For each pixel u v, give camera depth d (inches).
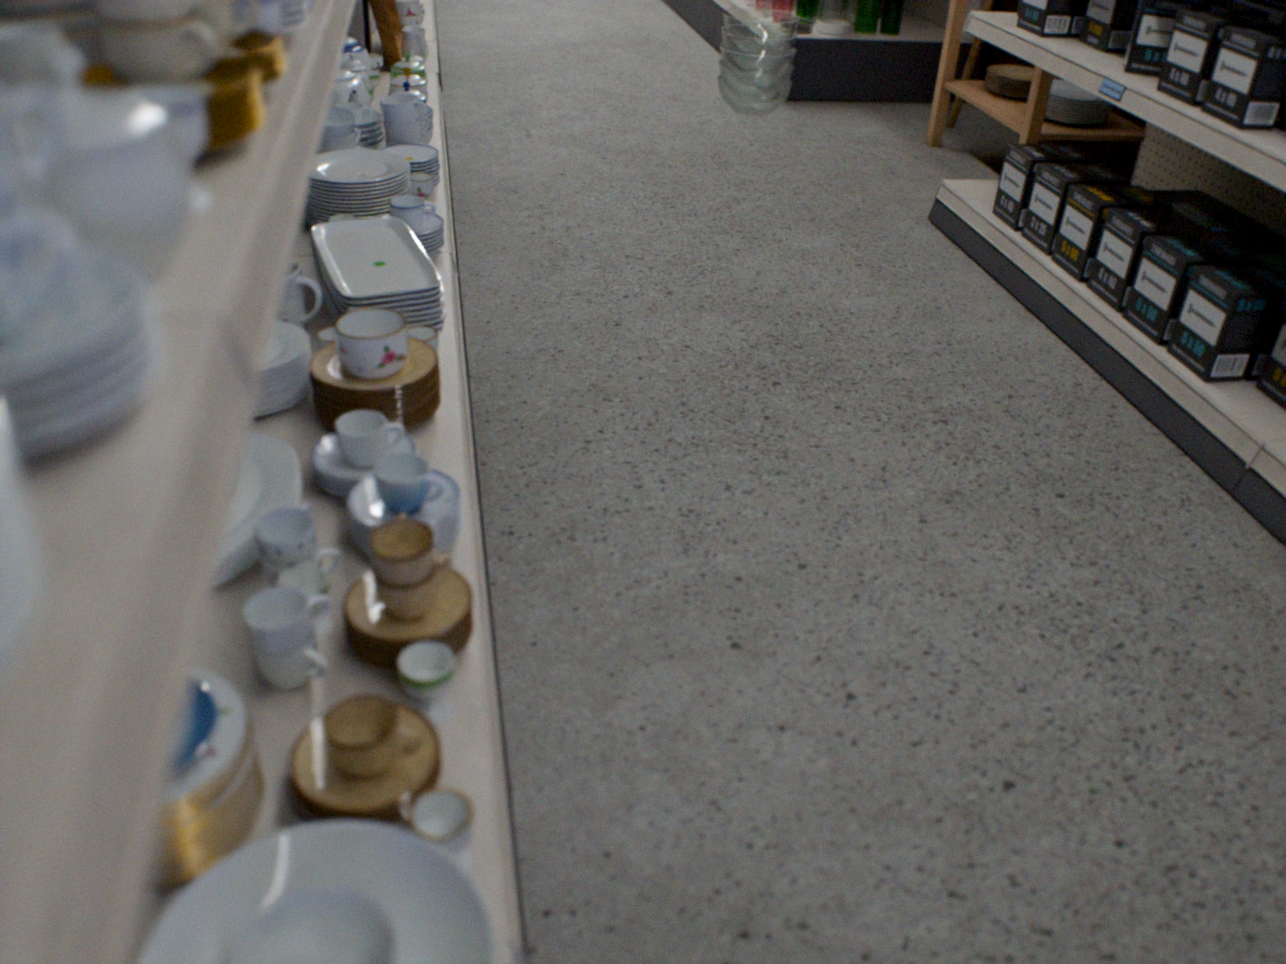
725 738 46.17
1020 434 69.16
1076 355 79.40
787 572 56.00
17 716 11.10
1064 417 71.35
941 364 76.96
